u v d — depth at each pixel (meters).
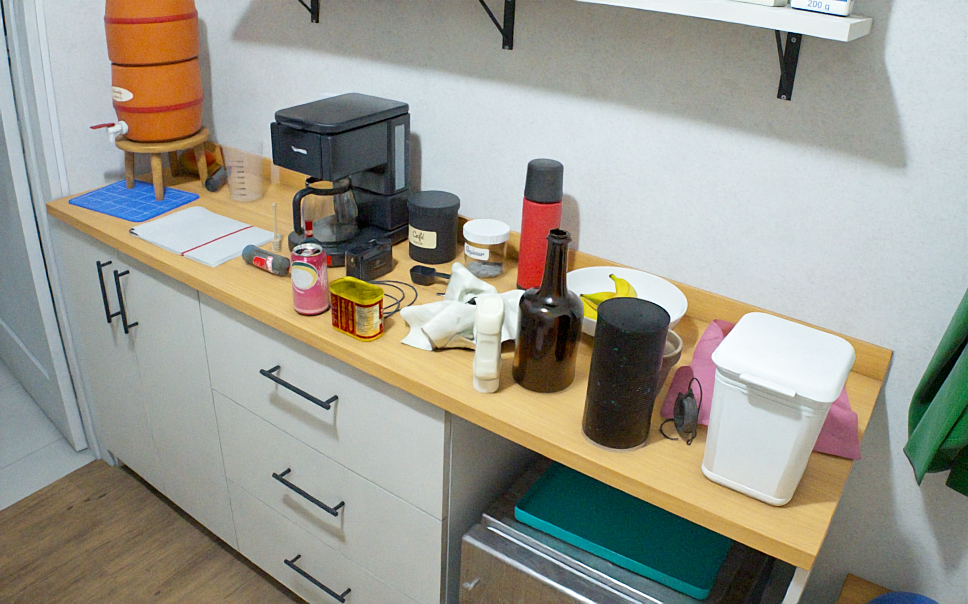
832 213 1.239
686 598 1.163
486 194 1.662
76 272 1.917
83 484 2.193
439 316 1.267
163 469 2.008
